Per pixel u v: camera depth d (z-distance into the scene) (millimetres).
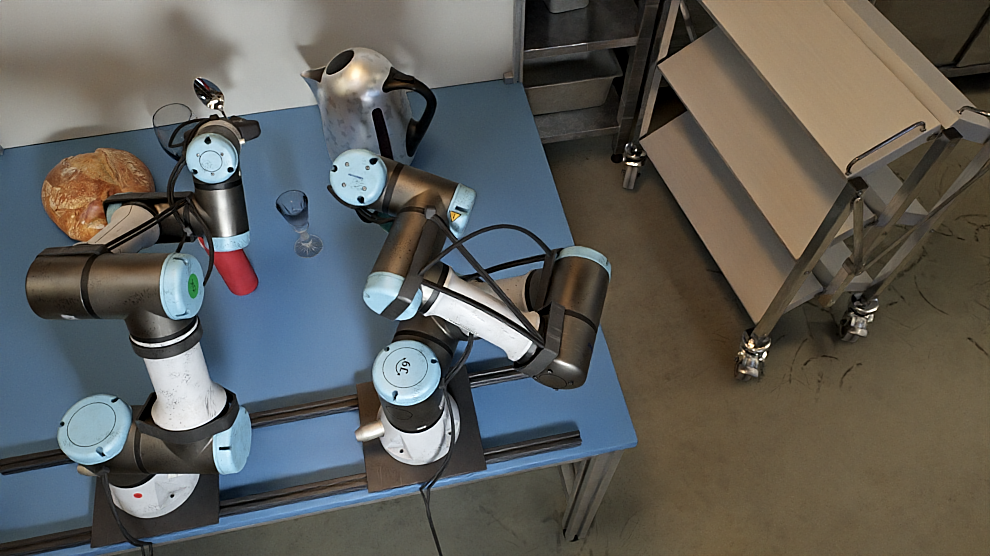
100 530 1021
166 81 1397
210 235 949
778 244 1875
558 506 1769
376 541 1719
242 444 942
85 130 1453
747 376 1893
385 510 1759
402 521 1745
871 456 1845
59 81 1346
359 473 1097
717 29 1877
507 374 1167
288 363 1196
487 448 1100
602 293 874
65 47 1291
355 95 1229
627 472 1816
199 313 1246
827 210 1590
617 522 1749
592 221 2246
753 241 1908
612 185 2326
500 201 1387
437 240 794
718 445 1857
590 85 2172
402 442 1055
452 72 1528
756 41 1537
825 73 1442
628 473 1815
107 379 1176
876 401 1928
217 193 947
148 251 1315
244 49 1374
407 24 1404
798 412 1908
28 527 1047
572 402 1164
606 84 2182
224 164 922
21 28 1243
